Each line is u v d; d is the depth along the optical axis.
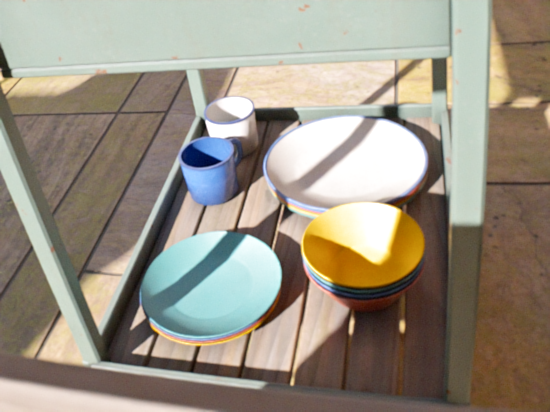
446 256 0.844
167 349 0.820
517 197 1.227
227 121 1.188
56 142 1.798
